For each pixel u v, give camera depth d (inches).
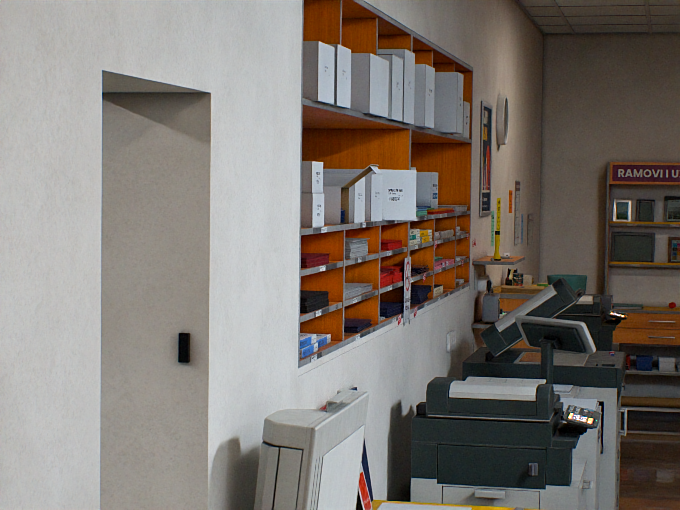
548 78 480.84
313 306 179.81
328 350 185.83
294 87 166.16
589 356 294.52
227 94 124.68
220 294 124.01
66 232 92.04
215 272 122.50
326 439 127.44
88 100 95.03
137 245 122.11
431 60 266.47
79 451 94.88
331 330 194.38
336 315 194.16
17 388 85.59
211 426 122.38
